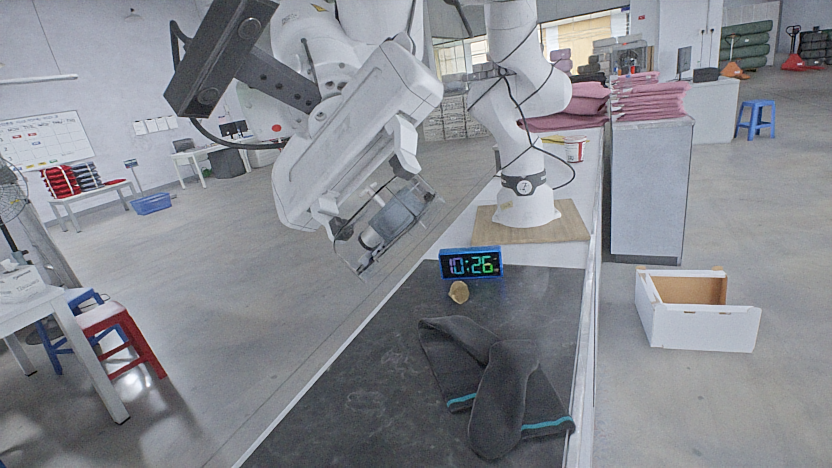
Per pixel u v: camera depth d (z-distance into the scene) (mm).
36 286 1582
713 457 1255
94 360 1730
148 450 1662
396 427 507
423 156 7064
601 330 1930
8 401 2129
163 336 2553
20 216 3219
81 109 7075
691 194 3387
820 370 1486
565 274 796
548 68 883
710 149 4599
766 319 1806
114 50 7540
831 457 1161
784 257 2255
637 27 12967
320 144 362
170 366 2223
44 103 6579
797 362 1545
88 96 7169
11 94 6171
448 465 445
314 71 357
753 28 11296
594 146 1826
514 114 948
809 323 1732
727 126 4670
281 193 382
